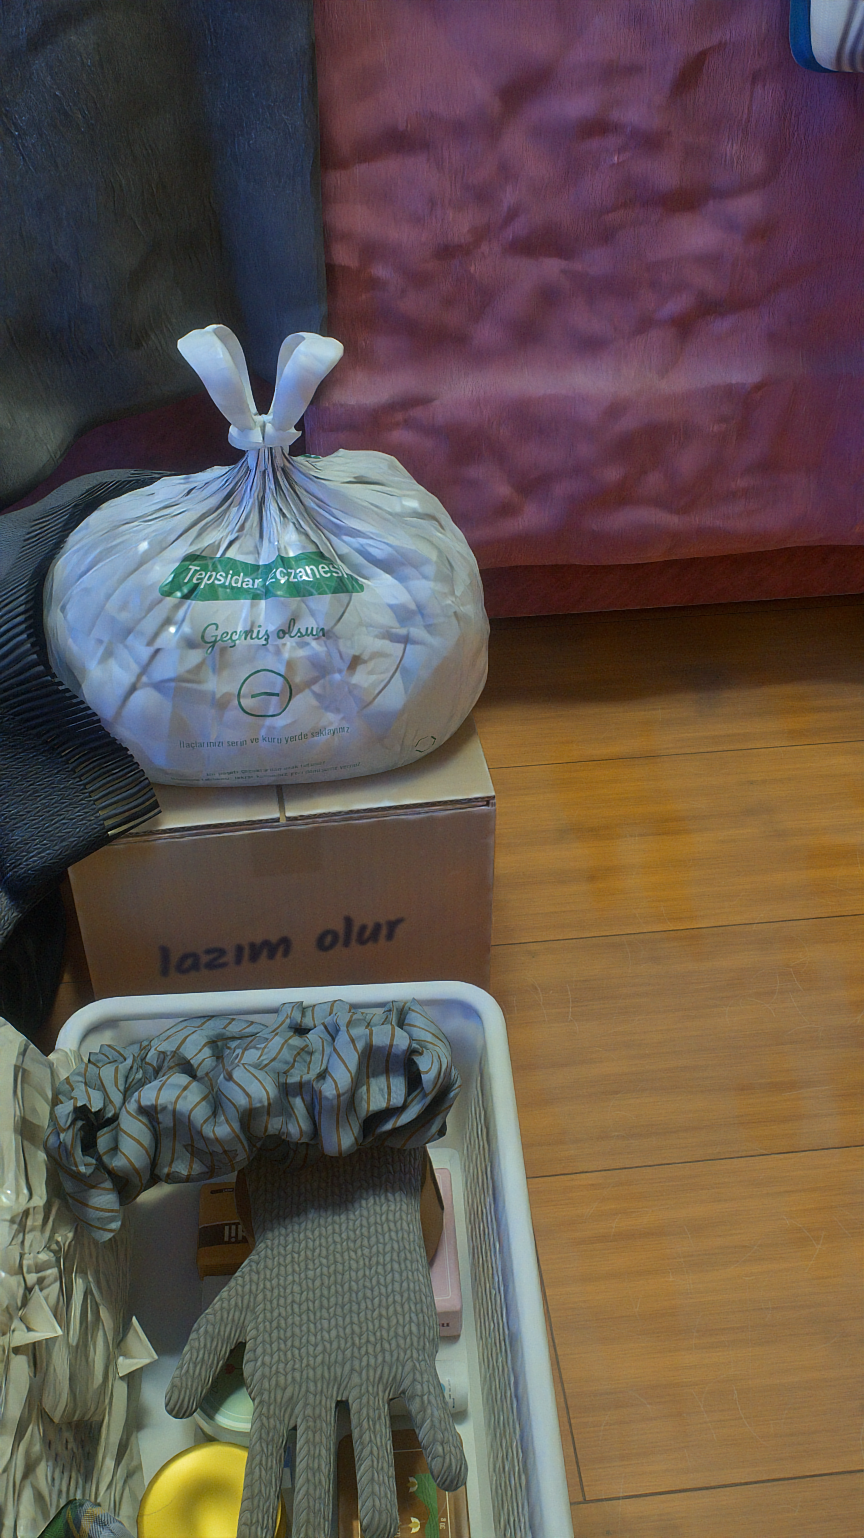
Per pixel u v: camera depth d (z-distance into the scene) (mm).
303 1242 757
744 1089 957
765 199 1004
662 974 1031
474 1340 821
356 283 1003
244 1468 687
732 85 967
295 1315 724
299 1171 793
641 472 1095
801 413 1091
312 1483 658
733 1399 803
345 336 1021
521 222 996
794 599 1382
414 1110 739
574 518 1111
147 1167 716
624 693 1273
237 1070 722
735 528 1136
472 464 1080
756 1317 838
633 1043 985
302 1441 675
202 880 870
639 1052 979
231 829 850
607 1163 914
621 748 1217
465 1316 835
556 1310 841
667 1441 785
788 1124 937
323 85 930
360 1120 739
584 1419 794
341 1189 777
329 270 993
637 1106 947
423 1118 752
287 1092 727
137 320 987
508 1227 732
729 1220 885
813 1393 805
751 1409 799
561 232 1006
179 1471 687
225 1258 836
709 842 1132
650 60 950
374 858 880
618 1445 784
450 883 903
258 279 1007
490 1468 761
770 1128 934
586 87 953
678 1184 903
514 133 968
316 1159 793
